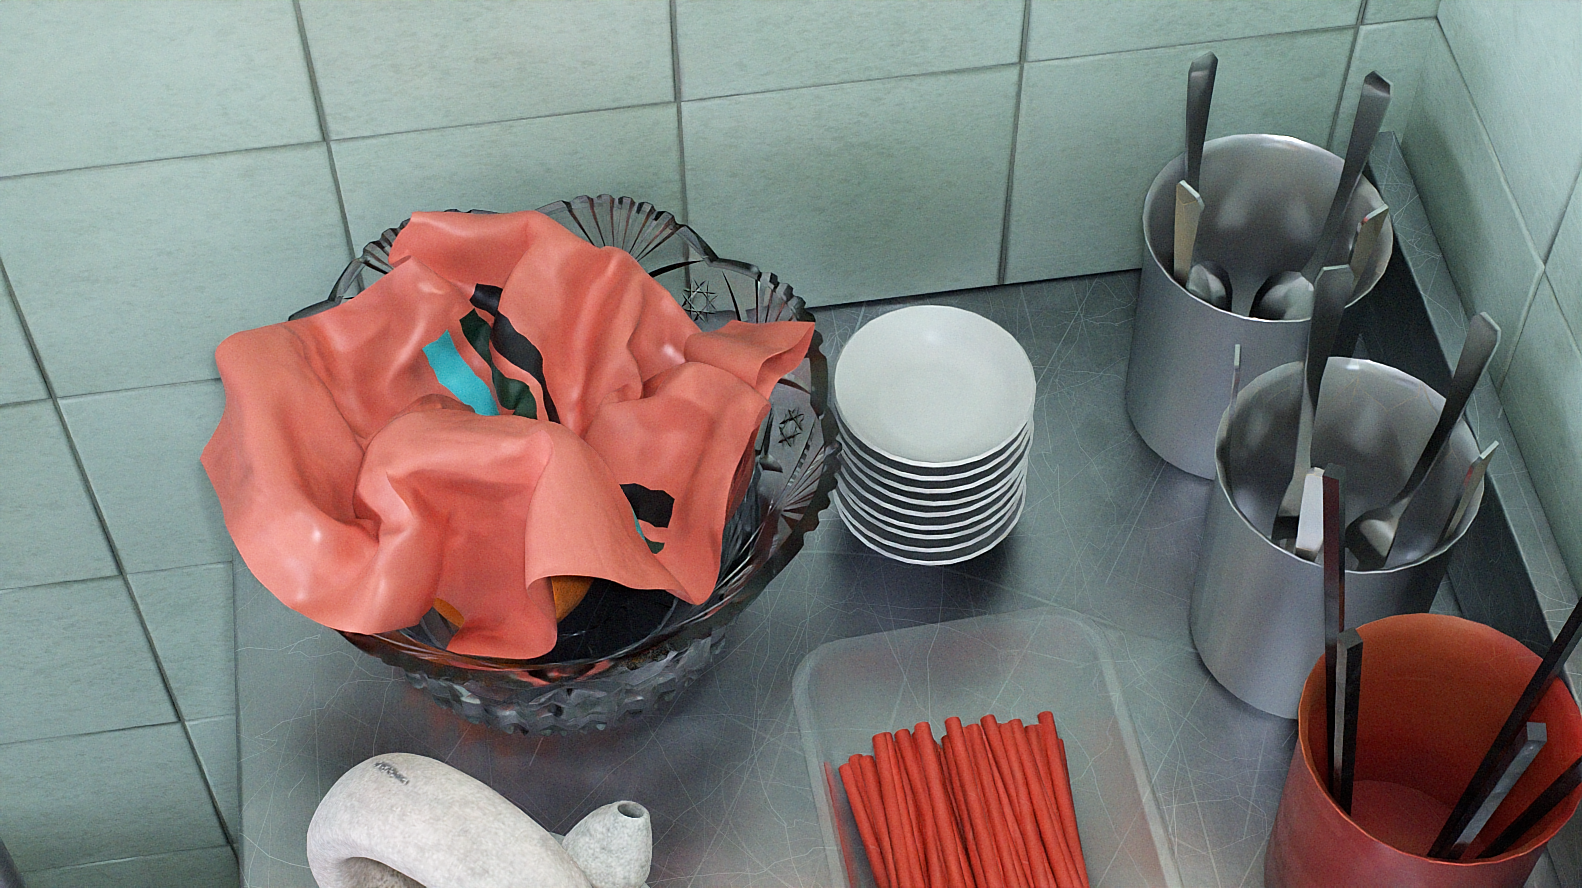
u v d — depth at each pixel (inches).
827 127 43.60
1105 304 47.58
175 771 57.59
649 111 42.64
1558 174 39.21
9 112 40.50
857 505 42.91
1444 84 43.62
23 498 48.63
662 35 41.27
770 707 42.48
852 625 43.43
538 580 37.63
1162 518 44.70
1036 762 40.46
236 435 39.30
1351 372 40.58
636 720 42.36
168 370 46.21
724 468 39.27
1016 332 47.20
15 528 49.36
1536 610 39.96
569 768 41.83
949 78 43.07
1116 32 42.76
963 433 41.87
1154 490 45.05
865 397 42.20
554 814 41.33
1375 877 36.45
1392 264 44.80
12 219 42.47
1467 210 43.27
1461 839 34.77
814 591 43.84
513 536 39.27
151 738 56.31
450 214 41.40
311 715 42.46
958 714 42.38
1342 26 43.58
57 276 43.75
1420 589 39.36
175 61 40.14
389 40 40.46
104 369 45.92
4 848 44.89
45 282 43.83
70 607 51.78
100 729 55.68
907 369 42.67
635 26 41.02
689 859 40.83
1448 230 44.31
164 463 48.40
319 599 38.32
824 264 46.54
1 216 42.37
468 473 37.98
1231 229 45.14
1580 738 36.50
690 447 40.35
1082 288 47.82
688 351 41.31
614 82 41.97
